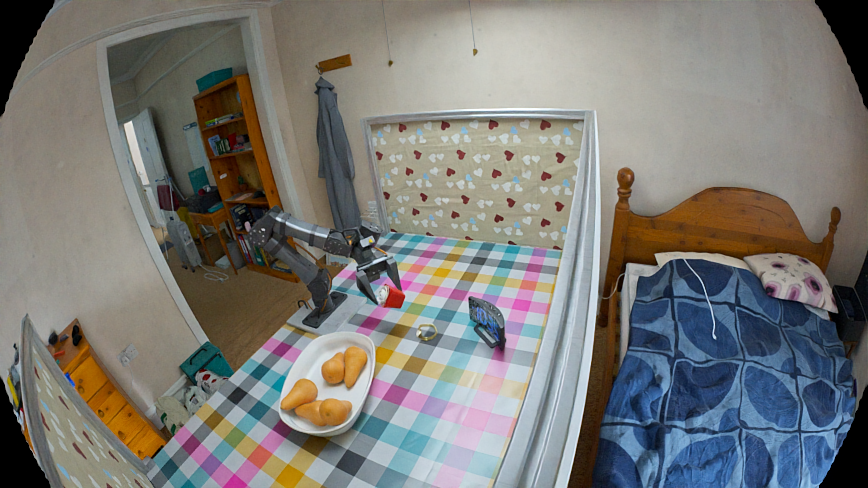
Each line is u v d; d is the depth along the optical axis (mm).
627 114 1476
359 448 713
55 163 886
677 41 1162
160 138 3575
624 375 1069
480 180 1353
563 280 274
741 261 1322
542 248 1384
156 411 1445
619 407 972
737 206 1286
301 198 2660
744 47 972
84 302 1136
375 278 1047
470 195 1406
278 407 828
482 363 910
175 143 3421
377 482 631
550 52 1490
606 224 1818
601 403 1218
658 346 1133
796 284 945
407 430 750
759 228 1258
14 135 513
